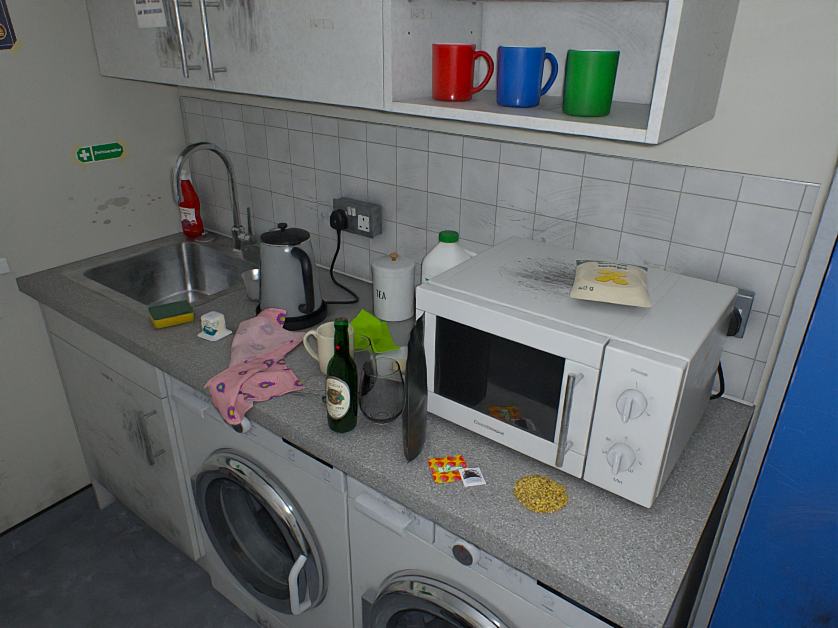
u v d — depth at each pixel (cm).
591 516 94.2
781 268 110.2
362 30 108.0
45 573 192.0
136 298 195.5
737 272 114.9
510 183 137.2
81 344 172.9
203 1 124.3
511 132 133.8
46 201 176.5
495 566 102.8
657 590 82.1
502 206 140.5
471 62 108.3
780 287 111.4
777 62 100.7
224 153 181.7
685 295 104.6
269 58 124.0
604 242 128.7
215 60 134.1
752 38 101.6
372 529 122.0
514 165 135.0
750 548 84.8
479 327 101.3
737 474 130.0
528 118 95.0
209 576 191.9
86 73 175.8
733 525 85.1
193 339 143.5
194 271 207.8
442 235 135.8
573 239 132.7
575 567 85.4
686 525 92.8
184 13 134.8
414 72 112.4
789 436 76.2
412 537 114.8
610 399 91.0
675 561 86.6
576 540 89.8
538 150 130.4
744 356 119.5
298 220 185.1
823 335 70.0
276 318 146.5
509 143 133.9
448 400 111.7
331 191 172.3
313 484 129.6
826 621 81.8
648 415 88.1
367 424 114.6
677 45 80.1
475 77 129.1
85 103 177.8
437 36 115.0
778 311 113.0
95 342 166.3
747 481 81.6
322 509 130.9
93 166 184.5
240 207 200.2
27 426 189.8
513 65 101.0
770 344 115.9
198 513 172.5
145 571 193.3
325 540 134.8
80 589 186.9
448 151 144.1
